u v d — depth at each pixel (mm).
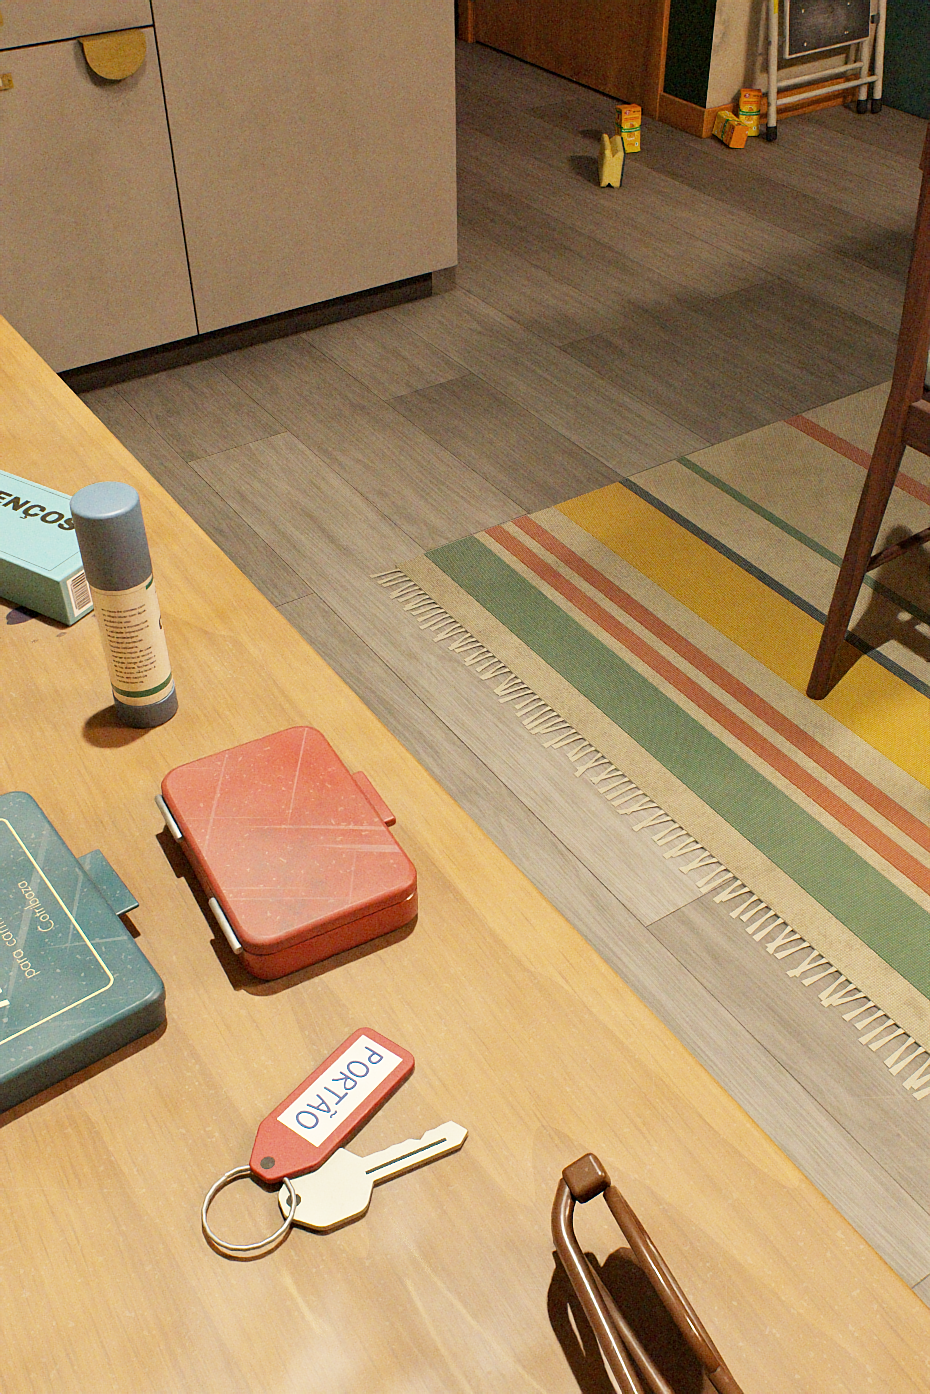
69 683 557
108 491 484
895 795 1640
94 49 2052
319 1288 362
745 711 1760
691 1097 406
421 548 2059
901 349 1472
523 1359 348
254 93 2253
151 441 2312
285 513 2136
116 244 2261
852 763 1684
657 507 2136
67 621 584
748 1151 393
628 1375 316
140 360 2475
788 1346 350
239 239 2380
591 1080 411
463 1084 410
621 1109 403
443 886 471
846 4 3401
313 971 443
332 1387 343
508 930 456
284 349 2575
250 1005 433
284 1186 382
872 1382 343
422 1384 343
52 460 694
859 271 2835
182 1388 343
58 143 2122
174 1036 424
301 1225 376
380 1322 355
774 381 2464
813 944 1466
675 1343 351
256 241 2400
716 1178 386
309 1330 354
